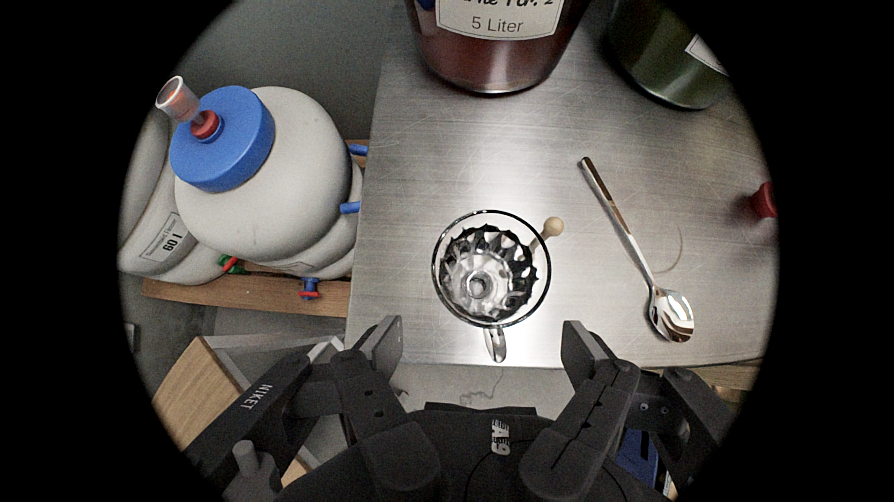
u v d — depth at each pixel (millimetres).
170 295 758
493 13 208
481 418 73
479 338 261
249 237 416
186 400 410
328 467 57
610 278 271
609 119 309
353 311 268
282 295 754
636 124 308
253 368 1092
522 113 312
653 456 601
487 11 207
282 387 82
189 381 417
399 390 1070
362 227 286
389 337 124
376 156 303
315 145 437
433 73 326
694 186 291
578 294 268
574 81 321
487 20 214
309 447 1025
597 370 98
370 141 307
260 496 53
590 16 347
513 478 54
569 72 324
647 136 304
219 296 755
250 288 759
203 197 401
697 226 281
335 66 605
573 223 283
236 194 399
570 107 313
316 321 1130
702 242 277
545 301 267
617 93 317
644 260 267
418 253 279
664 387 82
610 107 313
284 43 537
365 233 285
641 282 269
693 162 297
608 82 321
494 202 289
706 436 58
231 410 70
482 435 67
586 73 324
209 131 351
